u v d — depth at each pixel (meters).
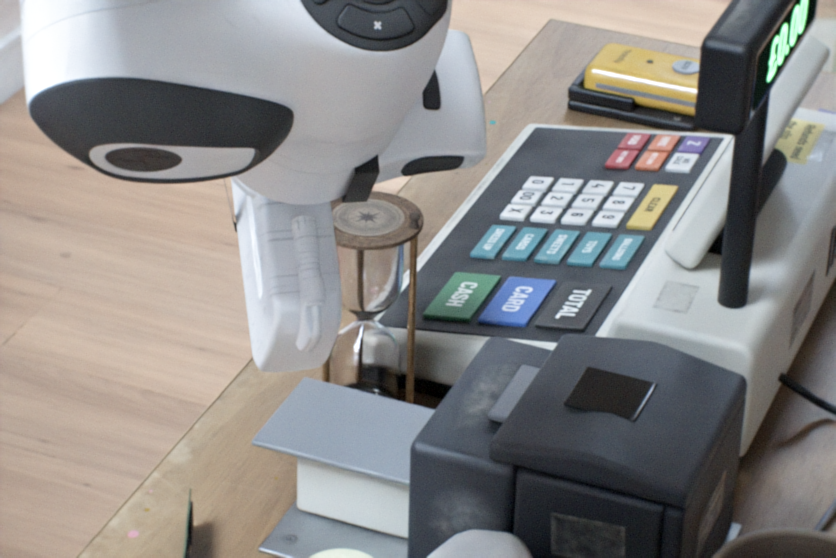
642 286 1.555
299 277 1.125
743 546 1.323
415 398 1.615
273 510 1.502
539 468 1.357
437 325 1.603
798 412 1.613
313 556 1.428
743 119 1.378
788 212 1.647
